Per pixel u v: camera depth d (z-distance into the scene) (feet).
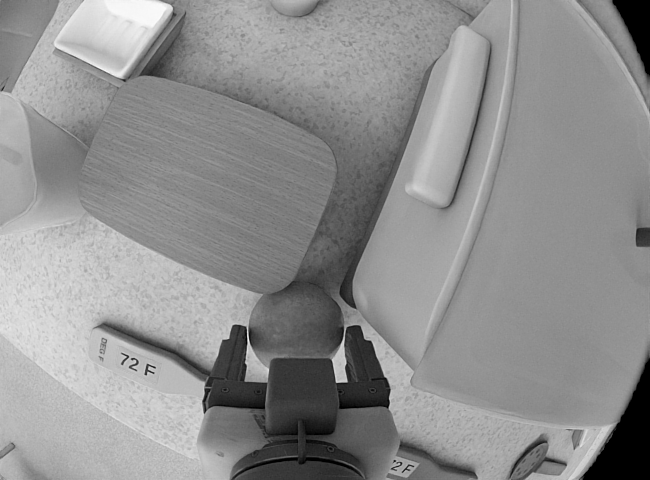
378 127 0.991
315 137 0.796
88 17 0.950
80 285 1.038
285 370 0.488
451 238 0.398
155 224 0.815
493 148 0.365
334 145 0.998
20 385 4.130
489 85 0.417
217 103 0.814
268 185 0.800
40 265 1.051
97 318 1.030
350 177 0.992
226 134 0.810
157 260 1.022
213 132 0.813
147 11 0.923
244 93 1.021
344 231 0.989
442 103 0.434
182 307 1.013
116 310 1.027
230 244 0.801
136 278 1.025
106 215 0.824
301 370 0.486
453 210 0.422
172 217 0.813
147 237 0.815
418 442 0.944
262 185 0.801
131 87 0.832
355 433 0.419
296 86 1.011
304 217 0.792
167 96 0.824
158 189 0.817
